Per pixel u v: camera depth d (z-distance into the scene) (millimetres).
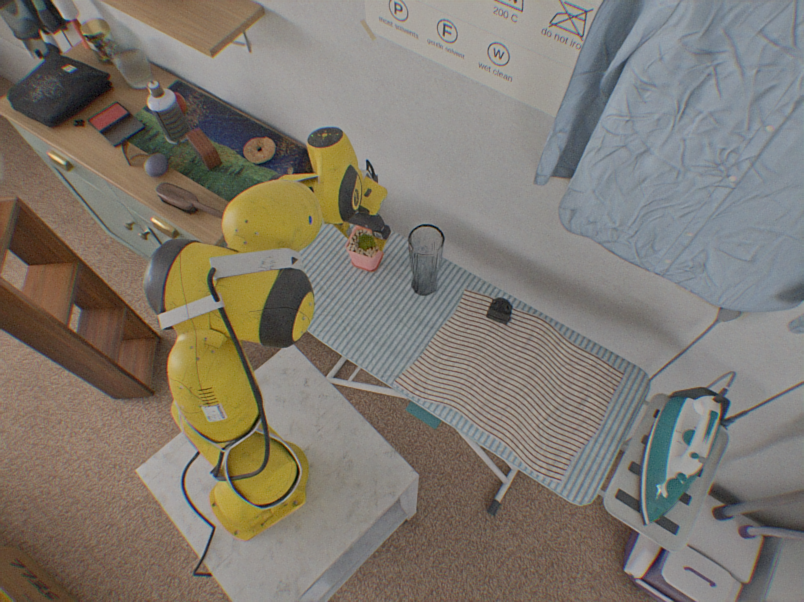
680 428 1162
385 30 1132
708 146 799
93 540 1927
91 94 1727
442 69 1127
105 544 1921
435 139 1311
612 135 873
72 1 1718
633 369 1282
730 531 1709
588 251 1306
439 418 1246
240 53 1502
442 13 1017
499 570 1886
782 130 724
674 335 1366
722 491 1877
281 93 1539
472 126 1205
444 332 1322
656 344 1438
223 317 668
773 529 1589
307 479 1228
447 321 1335
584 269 1369
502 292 1373
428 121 1275
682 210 912
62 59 1759
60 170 1965
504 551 1912
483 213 1430
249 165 1626
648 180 914
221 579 1139
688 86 747
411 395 1255
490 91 1099
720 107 745
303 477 1207
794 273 889
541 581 1871
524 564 1894
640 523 1155
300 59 1370
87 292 1867
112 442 2080
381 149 1471
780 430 1417
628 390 1259
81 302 1923
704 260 989
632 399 1249
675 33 703
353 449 1258
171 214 1548
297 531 1180
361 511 1198
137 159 1637
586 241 1283
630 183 941
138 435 2091
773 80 682
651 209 953
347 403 1306
